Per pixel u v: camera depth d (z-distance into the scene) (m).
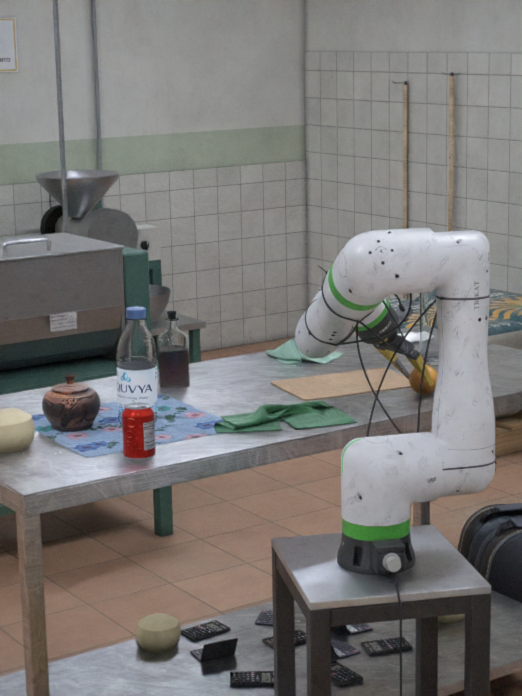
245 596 4.680
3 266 4.821
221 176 8.074
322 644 2.769
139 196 7.809
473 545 4.359
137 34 7.652
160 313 6.785
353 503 2.876
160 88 7.781
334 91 8.070
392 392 3.525
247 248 8.249
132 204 7.793
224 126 8.041
